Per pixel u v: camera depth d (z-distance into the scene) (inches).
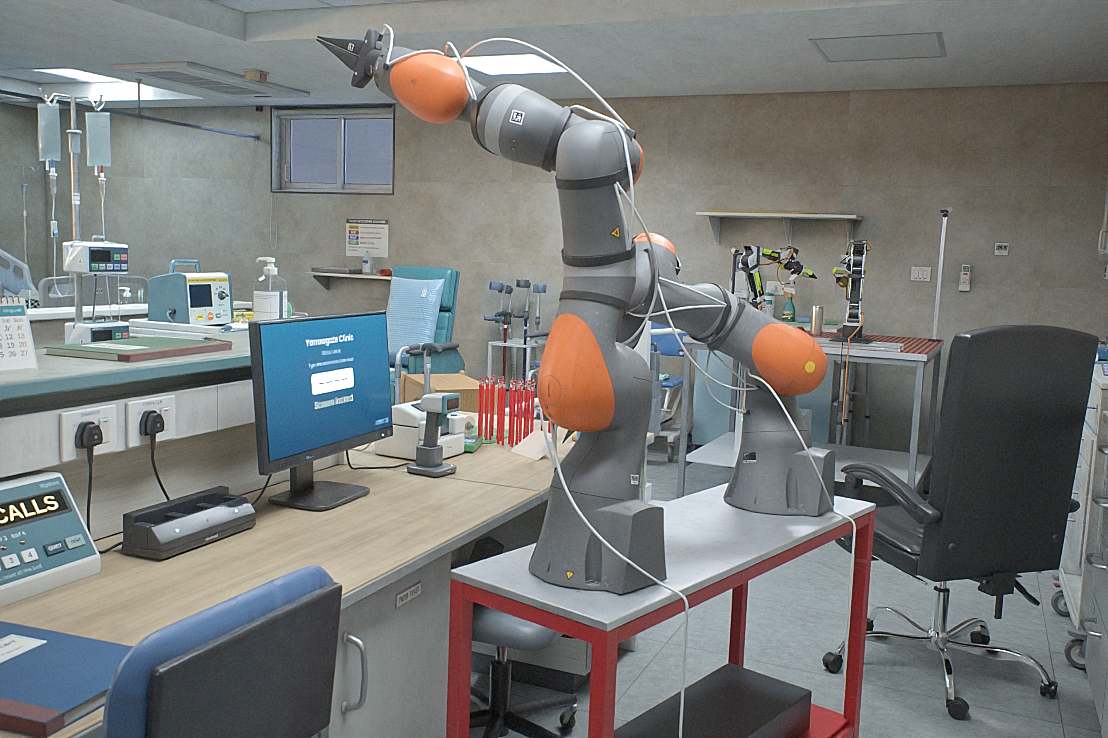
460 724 74.79
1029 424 115.30
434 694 80.61
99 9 193.82
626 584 70.00
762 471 94.16
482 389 115.86
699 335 92.09
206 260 339.29
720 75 236.57
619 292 70.63
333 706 67.48
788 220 257.78
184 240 342.21
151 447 75.60
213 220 336.41
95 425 70.05
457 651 74.07
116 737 43.81
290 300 327.07
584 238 70.00
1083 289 235.66
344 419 89.34
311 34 211.68
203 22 206.86
